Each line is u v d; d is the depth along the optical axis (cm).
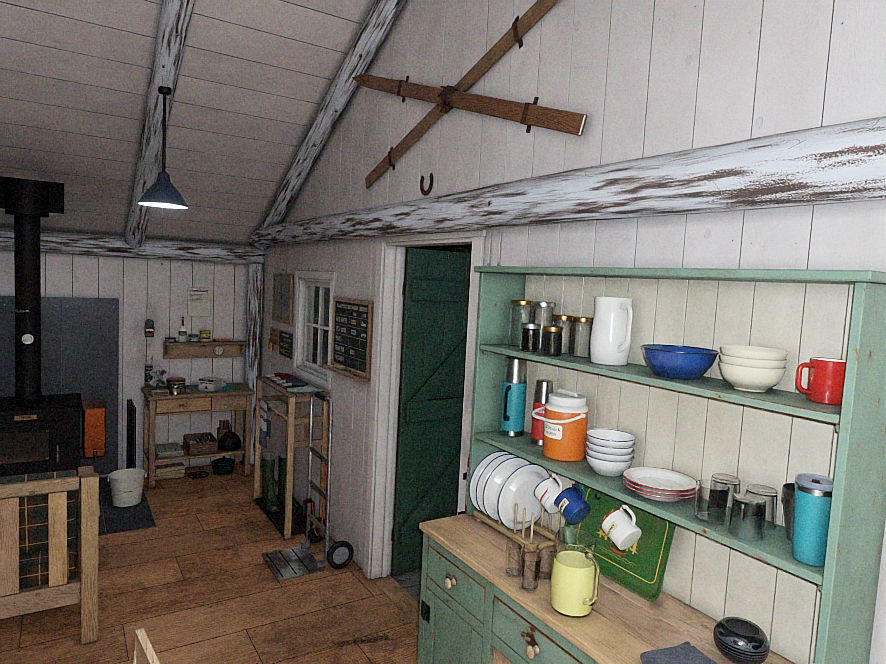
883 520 132.8
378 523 355.7
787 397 140.6
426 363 360.5
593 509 202.9
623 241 196.2
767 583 155.1
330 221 373.4
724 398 143.1
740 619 153.6
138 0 301.5
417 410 357.3
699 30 172.7
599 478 182.0
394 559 360.7
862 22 137.5
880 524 132.2
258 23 328.1
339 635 299.5
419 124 304.6
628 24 194.3
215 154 422.3
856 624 130.6
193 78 354.9
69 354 480.7
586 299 208.6
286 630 301.4
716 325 167.1
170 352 521.3
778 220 153.7
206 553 378.5
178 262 519.7
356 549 375.2
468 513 233.1
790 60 151.1
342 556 367.2
